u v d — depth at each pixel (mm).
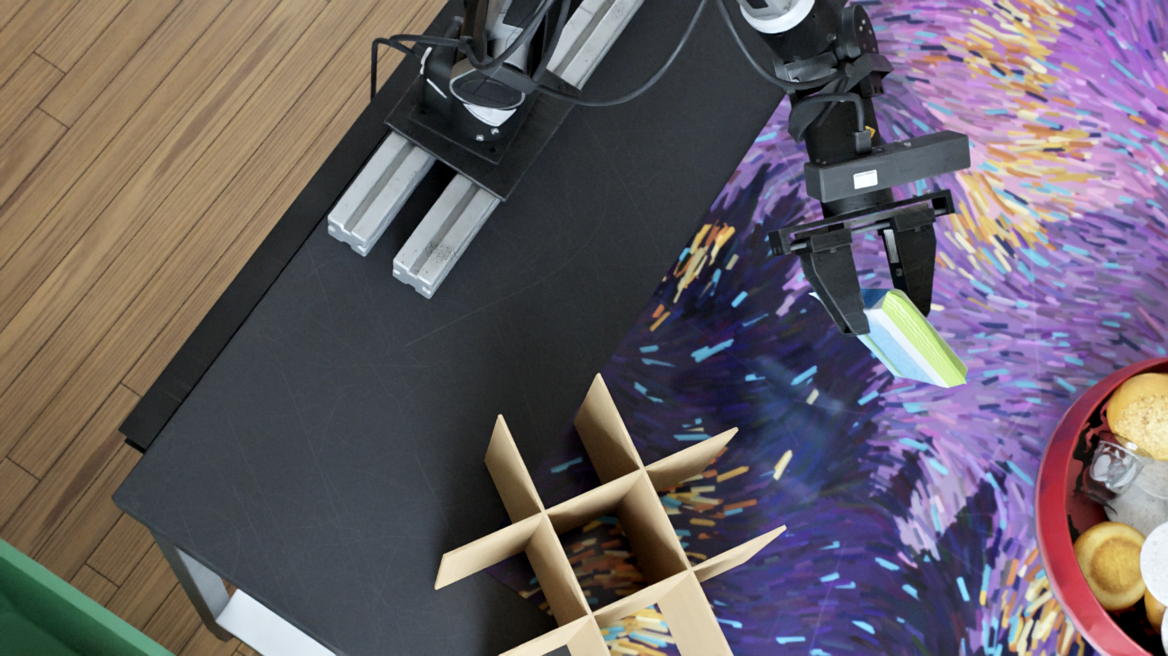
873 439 1514
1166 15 1688
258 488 1435
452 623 1422
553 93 1334
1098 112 1645
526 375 1495
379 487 1449
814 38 1280
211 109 2443
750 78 1612
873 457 1509
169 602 2226
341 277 1501
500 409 1483
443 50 1434
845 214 1329
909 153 1266
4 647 2178
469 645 1418
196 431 1443
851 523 1488
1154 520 1480
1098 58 1664
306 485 1441
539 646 1322
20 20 2448
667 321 1524
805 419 1512
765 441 1501
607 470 1431
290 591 1413
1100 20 1677
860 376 1531
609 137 1575
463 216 1490
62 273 2342
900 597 1474
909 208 1344
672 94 1597
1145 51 1673
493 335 1503
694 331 1524
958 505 1506
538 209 1544
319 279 1498
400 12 2528
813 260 1322
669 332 1521
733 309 1535
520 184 1550
